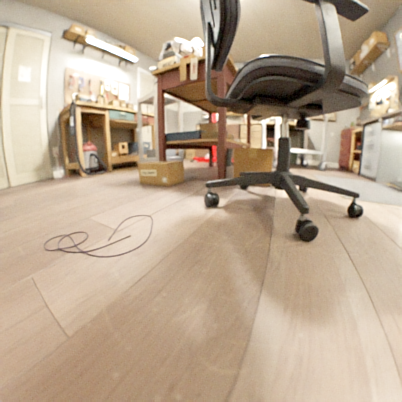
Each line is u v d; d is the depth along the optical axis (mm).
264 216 506
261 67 310
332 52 222
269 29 1830
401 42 716
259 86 373
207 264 293
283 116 528
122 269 272
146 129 3192
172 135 1182
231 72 1010
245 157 958
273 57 289
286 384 93
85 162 1752
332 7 182
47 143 1584
